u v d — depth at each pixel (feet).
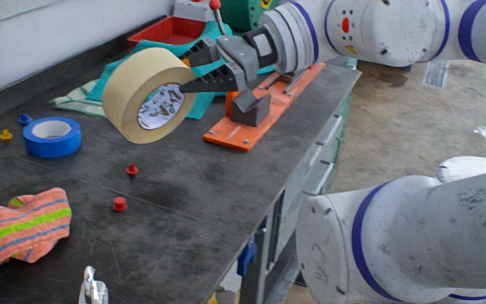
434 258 1.677
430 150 10.228
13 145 3.617
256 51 2.425
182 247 2.826
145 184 3.322
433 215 1.683
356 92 12.502
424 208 1.755
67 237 2.820
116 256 2.723
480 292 2.524
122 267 2.655
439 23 2.151
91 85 4.461
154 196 3.217
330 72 5.272
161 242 2.849
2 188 3.162
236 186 3.376
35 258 2.604
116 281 2.564
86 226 2.916
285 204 4.071
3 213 2.632
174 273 2.648
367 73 13.686
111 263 2.673
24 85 4.176
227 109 4.110
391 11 2.015
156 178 3.390
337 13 2.270
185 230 2.954
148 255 2.750
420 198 1.834
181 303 2.473
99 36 5.056
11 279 2.506
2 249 2.483
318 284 2.372
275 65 2.622
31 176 3.301
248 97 4.150
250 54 2.374
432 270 1.723
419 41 2.090
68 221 2.831
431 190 1.823
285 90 4.587
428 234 1.688
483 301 2.573
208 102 4.402
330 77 5.152
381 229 1.941
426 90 12.986
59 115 4.060
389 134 10.702
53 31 4.425
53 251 2.713
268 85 4.656
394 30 2.041
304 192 4.571
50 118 3.752
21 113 3.864
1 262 2.573
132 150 3.674
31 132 3.555
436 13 2.145
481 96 12.960
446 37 2.186
